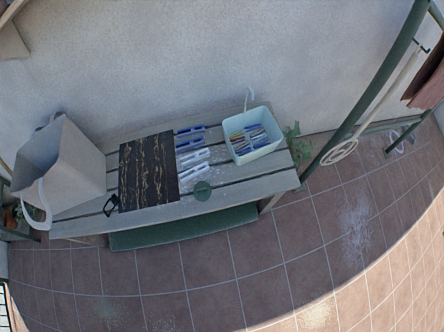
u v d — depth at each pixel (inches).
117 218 24.22
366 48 24.34
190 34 19.93
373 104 42.45
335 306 32.76
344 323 30.61
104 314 32.28
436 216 37.16
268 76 28.93
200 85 27.68
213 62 24.52
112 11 14.05
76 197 22.86
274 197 29.65
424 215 38.30
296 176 26.41
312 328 31.35
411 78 32.07
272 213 42.13
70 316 30.36
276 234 40.30
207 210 24.78
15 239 31.32
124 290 35.18
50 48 13.21
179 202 25.19
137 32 17.49
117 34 16.65
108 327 31.05
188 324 32.99
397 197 41.92
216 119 30.21
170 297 35.23
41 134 18.40
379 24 19.04
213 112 30.76
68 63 16.37
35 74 14.35
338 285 34.70
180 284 36.41
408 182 43.61
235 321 33.29
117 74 21.32
